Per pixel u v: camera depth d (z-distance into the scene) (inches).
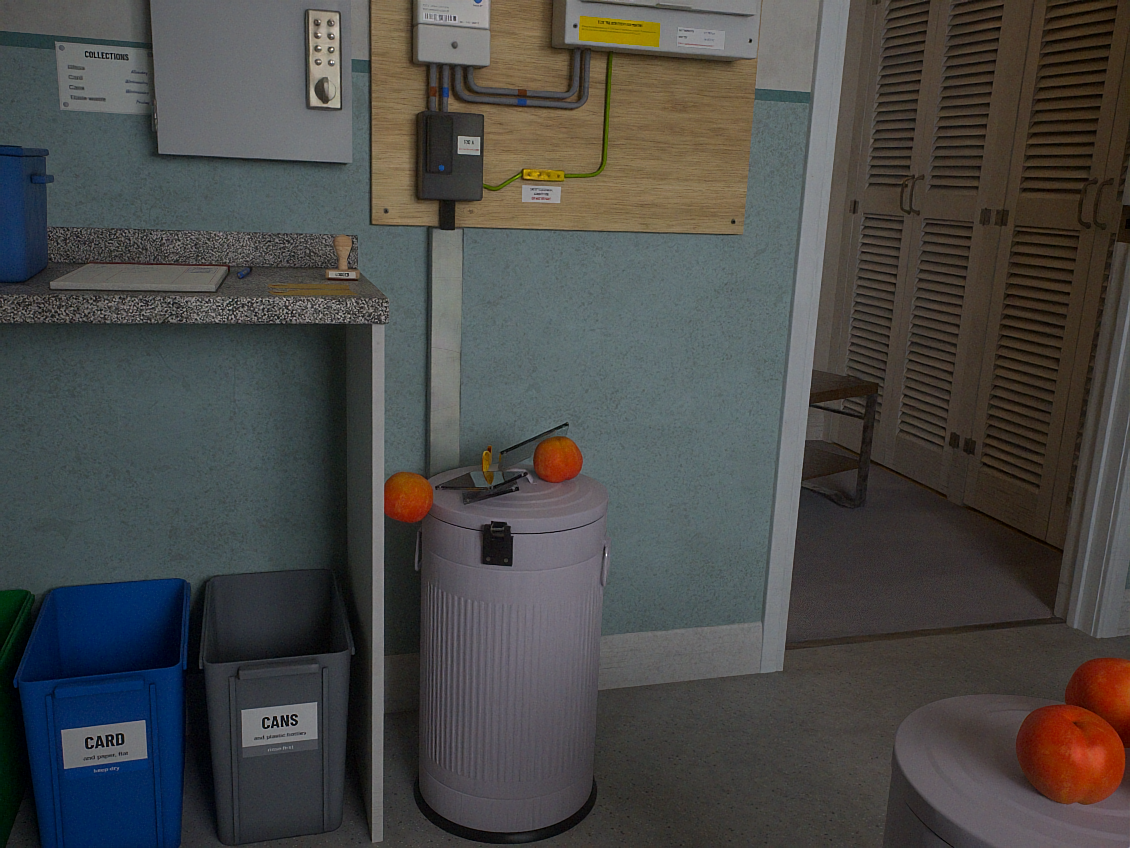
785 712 86.86
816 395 130.73
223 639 77.52
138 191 70.26
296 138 69.03
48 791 62.35
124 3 67.46
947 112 146.78
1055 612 109.49
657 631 89.98
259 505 77.60
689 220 81.25
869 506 143.67
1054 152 127.69
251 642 78.23
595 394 83.28
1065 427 126.91
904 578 117.78
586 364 82.45
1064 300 126.75
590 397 83.22
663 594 89.48
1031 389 132.73
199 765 75.78
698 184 80.76
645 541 87.75
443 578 66.17
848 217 170.36
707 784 76.06
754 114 81.57
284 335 75.21
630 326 82.77
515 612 64.93
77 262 69.72
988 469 140.72
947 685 92.93
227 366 74.58
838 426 175.24
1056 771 34.64
